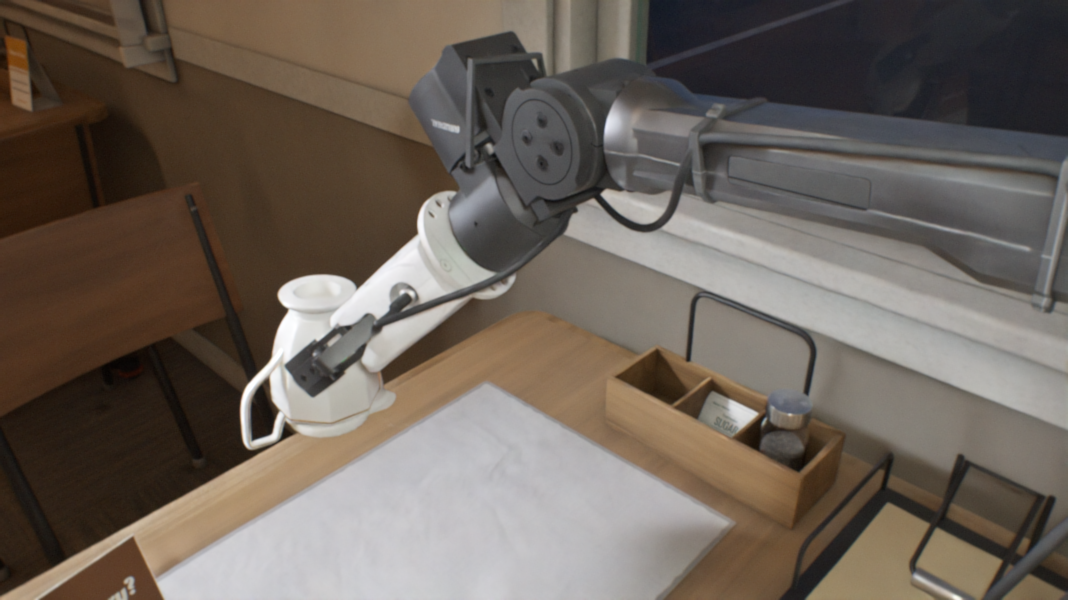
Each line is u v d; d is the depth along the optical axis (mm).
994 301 695
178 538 727
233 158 1665
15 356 1022
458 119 463
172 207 1137
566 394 898
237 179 1690
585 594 665
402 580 681
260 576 687
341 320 522
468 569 689
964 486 803
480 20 1021
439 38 1088
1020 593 650
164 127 1853
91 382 2216
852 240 798
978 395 758
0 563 1633
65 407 2122
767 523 730
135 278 1121
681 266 929
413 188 1263
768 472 715
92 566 513
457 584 676
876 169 293
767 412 725
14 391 1024
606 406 840
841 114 333
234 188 1717
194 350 2300
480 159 465
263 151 1562
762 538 715
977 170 271
